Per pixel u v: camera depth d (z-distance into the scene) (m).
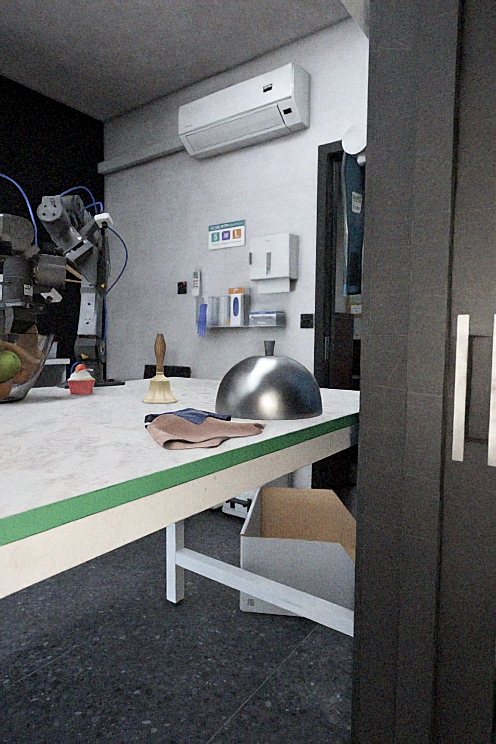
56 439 0.669
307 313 2.726
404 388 0.445
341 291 5.481
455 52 0.393
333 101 2.564
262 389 0.851
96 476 0.491
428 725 0.436
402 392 0.446
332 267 2.671
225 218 3.043
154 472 0.508
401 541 0.454
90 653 1.525
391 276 0.447
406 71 0.429
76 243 1.129
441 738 0.442
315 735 1.216
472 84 0.398
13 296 1.030
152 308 3.489
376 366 0.460
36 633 1.626
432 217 0.411
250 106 2.641
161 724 1.247
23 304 1.018
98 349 1.378
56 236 1.165
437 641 0.439
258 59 2.833
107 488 0.458
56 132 3.391
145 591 1.903
